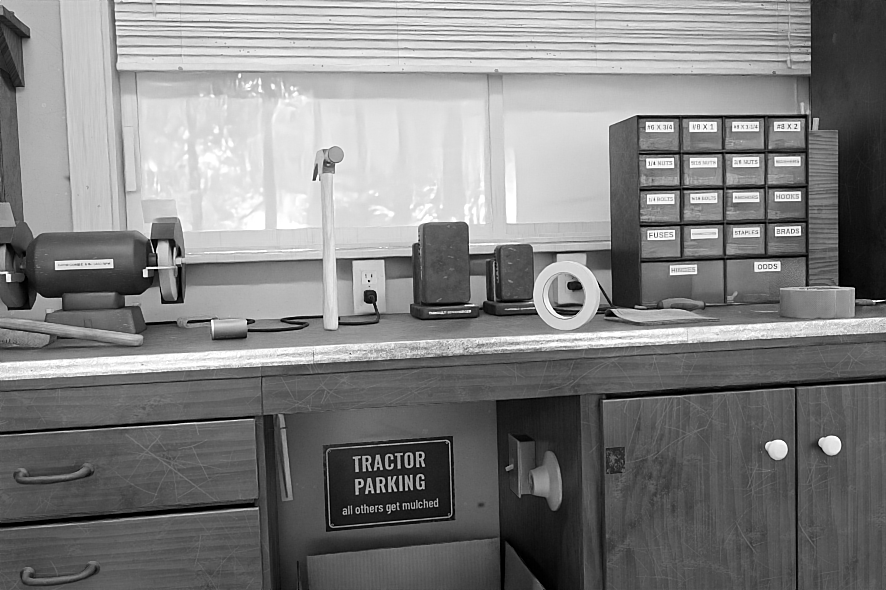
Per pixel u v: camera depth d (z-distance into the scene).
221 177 1.898
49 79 1.749
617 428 1.376
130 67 1.787
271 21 1.841
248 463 1.271
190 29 1.812
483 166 2.005
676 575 1.410
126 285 1.564
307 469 1.892
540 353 1.343
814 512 1.450
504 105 2.039
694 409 1.398
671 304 1.637
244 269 1.842
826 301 1.469
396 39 1.902
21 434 1.211
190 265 1.821
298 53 1.857
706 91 2.131
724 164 1.809
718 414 1.407
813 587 1.458
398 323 1.643
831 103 1.961
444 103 1.980
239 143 1.901
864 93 1.848
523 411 1.728
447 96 1.980
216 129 1.890
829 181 1.874
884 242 1.806
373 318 1.781
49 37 1.745
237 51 1.835
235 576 1.277
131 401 1.236
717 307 1.789
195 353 1.244
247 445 1.270
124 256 1.547
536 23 1.950
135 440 1.240
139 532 1.248
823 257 1.882
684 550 1.410
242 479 1.271
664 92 2.111
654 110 2.109
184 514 1.260
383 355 1.294
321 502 1.902
